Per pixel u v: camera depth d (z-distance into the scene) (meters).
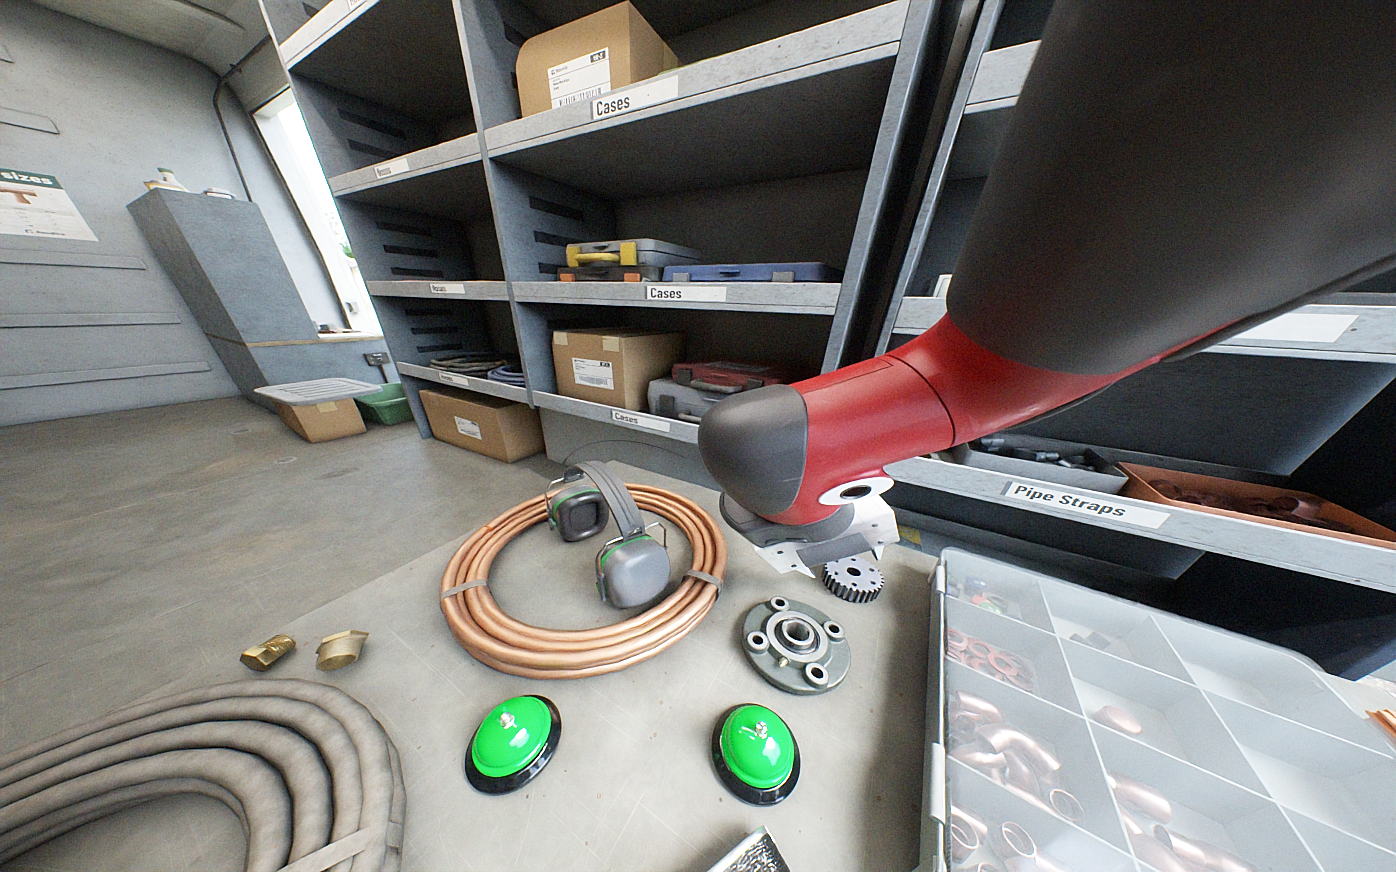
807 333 0.881
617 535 0.584
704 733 0.321
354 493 1.027
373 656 0.379
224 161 1.667
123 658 0.556
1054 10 0.068
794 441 0.192
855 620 0.440
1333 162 0.053
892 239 0.670
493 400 1.226
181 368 1.729
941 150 0.389
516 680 0.360
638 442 1.010
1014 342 0.127
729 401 0.223
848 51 0.390
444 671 0.366
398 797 0.265
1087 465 0.577
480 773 0.281
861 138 0.564
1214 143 0.057
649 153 0.647
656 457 1.000
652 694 0.351
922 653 0.401
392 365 1.853
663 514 0.632
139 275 1.571
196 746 0.272
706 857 0.249
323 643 0.363
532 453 1.310
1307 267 0.070
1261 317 0.095
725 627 0.425
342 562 0.766
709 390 0.734
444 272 1.308
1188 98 0.055
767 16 0.660
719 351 1.020
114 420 1.515
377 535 0.853
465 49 0.620
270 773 0.255
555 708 0.331
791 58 0.416
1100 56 0.060
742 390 0.739
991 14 0.337
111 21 1.329
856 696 0.355
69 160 1.378
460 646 0.393
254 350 1.443
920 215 0.420
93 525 0.858
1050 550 0.696
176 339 1.699
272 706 0.295
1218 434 0.540
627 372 0.816
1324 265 0.069
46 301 1.420
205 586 0.694
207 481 1.066
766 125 0.532
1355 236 0.062
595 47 0.569
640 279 0.732
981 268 0.114
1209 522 0.405
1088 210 0.076
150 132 1.497
